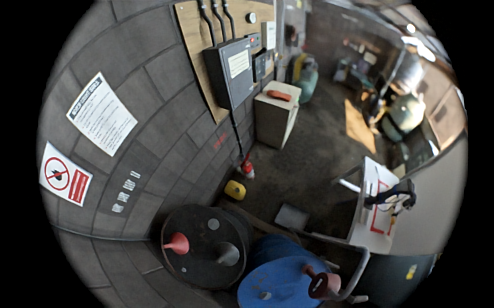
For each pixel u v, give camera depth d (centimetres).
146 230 55.3
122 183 36.6
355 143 187.7
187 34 35.2
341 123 214.5
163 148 57.8
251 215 134.4
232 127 120.1
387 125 165.9
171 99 50.7
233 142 135.9
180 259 45.8
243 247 50.7
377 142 184.2
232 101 75.1
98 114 18.7
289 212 142.6
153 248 52.1
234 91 71.8
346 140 192.5
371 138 190.7
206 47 49.0
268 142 186.6
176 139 64.7
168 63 38.6
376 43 127.1
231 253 46.8
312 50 277.3
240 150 163.8
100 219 21.1
